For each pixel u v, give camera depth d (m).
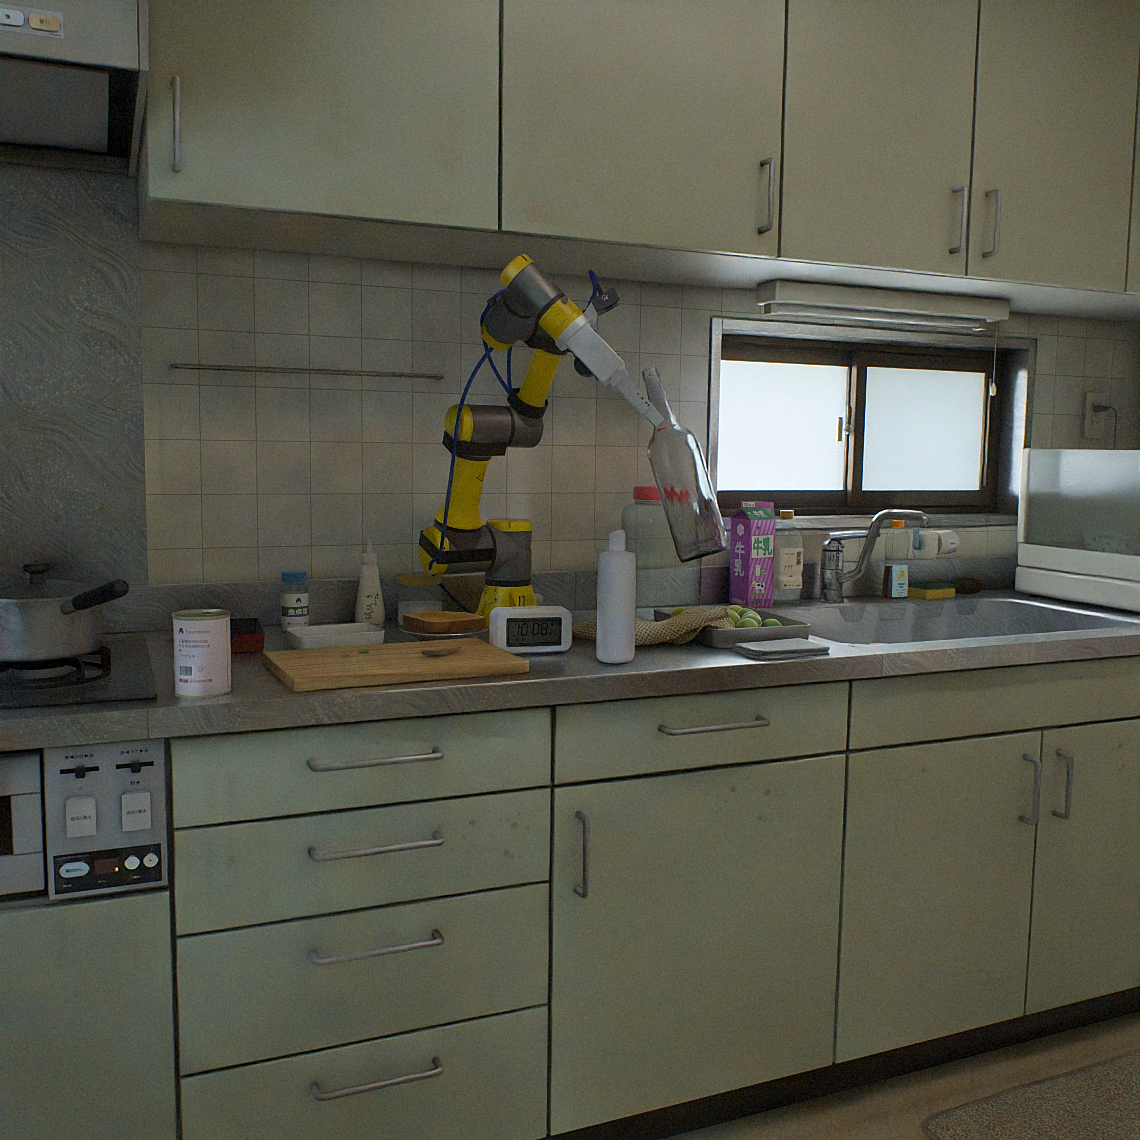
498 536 2.047
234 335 2.006
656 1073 1.789
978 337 2.684
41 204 1.861
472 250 1.982
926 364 2.735
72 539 1.934
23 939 1.388
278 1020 1.530
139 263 1.931
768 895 1.841
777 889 1.847
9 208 1.843
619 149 1.876
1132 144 2.339
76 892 1.405
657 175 1.909
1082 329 2.822
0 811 1.663
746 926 1.830
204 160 1.619
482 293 2.183
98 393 1.927
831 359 2.655
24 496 1.897
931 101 2.122
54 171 1.864
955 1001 2.036
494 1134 1.682
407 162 1.737
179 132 1.568
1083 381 2.842
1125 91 2.316
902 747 1.925
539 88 1.809
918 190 2.131
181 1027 1.478
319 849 1.528
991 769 2.011
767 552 2.386
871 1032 1.962
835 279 2.255
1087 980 2.171
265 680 1.591
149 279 1.940
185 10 1.588
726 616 1.950
